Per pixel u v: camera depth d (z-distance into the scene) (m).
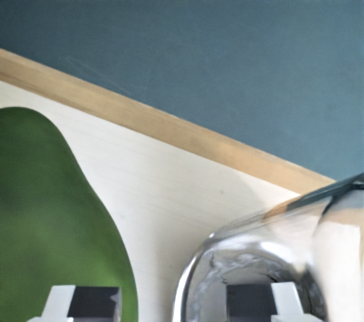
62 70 0.584
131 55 0.615
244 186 0.288
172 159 0.276
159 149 0.275
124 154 0.268
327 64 0.710
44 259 0.180
